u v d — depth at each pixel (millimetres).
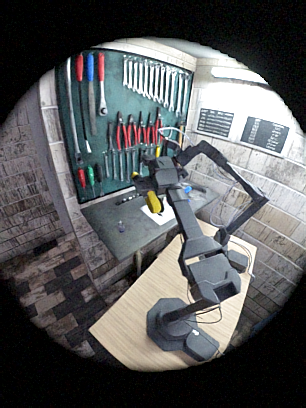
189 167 1191
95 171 748
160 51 646
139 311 575
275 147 707
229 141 888
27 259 1583
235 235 1086
